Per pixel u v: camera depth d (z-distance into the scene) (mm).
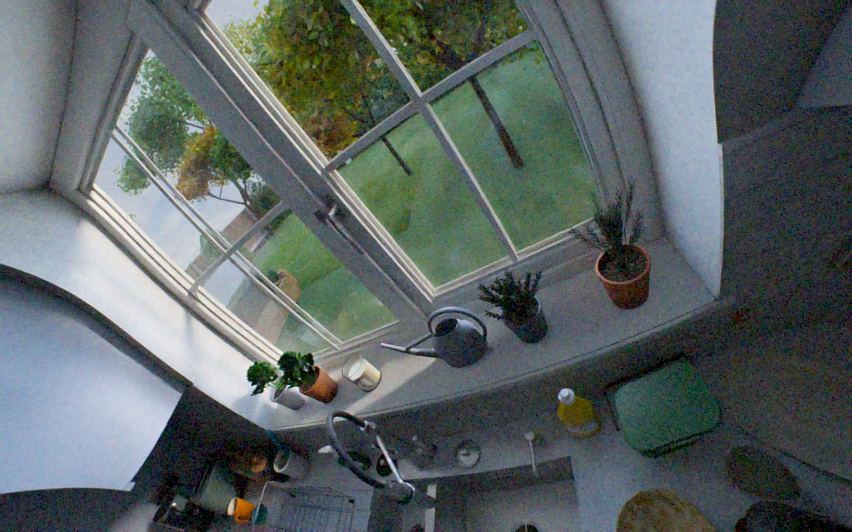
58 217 648
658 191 552
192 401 949
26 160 561
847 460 366
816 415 397
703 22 230
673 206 508
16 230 588
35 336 589
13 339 569
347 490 875
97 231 718
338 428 881
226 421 1021
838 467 362
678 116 348
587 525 476
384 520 796
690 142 350
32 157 563
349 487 875
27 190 625
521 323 631
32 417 551
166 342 816
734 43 230
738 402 450
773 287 412
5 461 523
